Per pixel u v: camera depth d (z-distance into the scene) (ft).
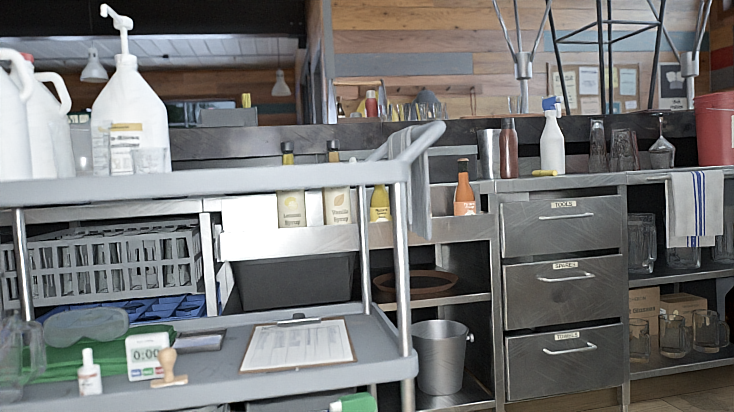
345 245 4.357
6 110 2.683
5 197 2.473
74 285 4.351
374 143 5.878
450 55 15.887
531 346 5.093
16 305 4.267
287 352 3.346
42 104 3.284
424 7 15.651
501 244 5.022
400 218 2.886
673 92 17.440
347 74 15.323
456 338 5.185
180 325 4.016
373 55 15.438
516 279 5.021
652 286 6.554
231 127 5.578
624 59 17.024
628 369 5.396
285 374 2.780
